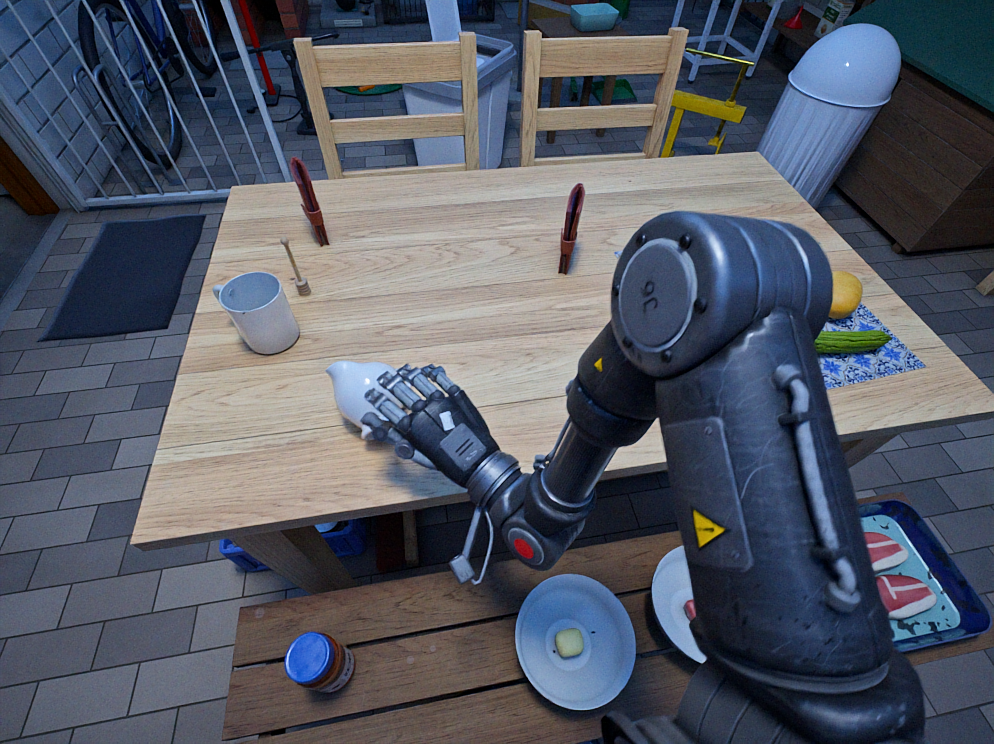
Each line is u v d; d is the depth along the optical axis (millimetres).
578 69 1114
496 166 2383
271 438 626
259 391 670
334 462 608
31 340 1634
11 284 1790
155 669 1073
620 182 1026
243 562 1137
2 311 1711
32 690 1043
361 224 909
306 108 2451
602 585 704
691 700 257
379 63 1034
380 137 1141
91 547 1228
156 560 1214
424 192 980
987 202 1858
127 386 1532
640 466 622
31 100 1844
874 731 189
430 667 698
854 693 202
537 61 1080
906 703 195
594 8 2302
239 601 1163
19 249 1908
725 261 217
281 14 3146
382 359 712
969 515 1356
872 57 1608
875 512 854
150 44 2223
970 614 750
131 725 1011
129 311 1723
